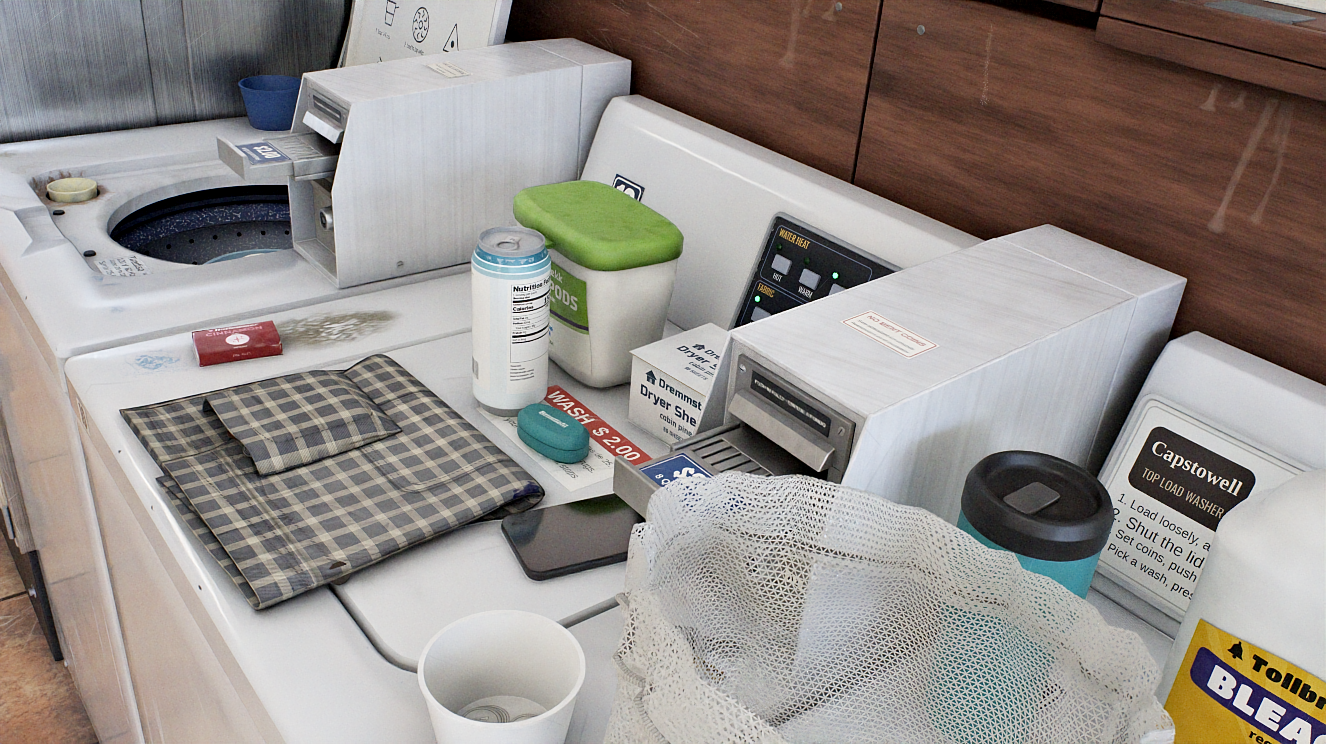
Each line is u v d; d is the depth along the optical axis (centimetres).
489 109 119.1
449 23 139.7
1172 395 79.1
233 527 77.7
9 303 122.3
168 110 162.4
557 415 92.8
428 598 75.6
